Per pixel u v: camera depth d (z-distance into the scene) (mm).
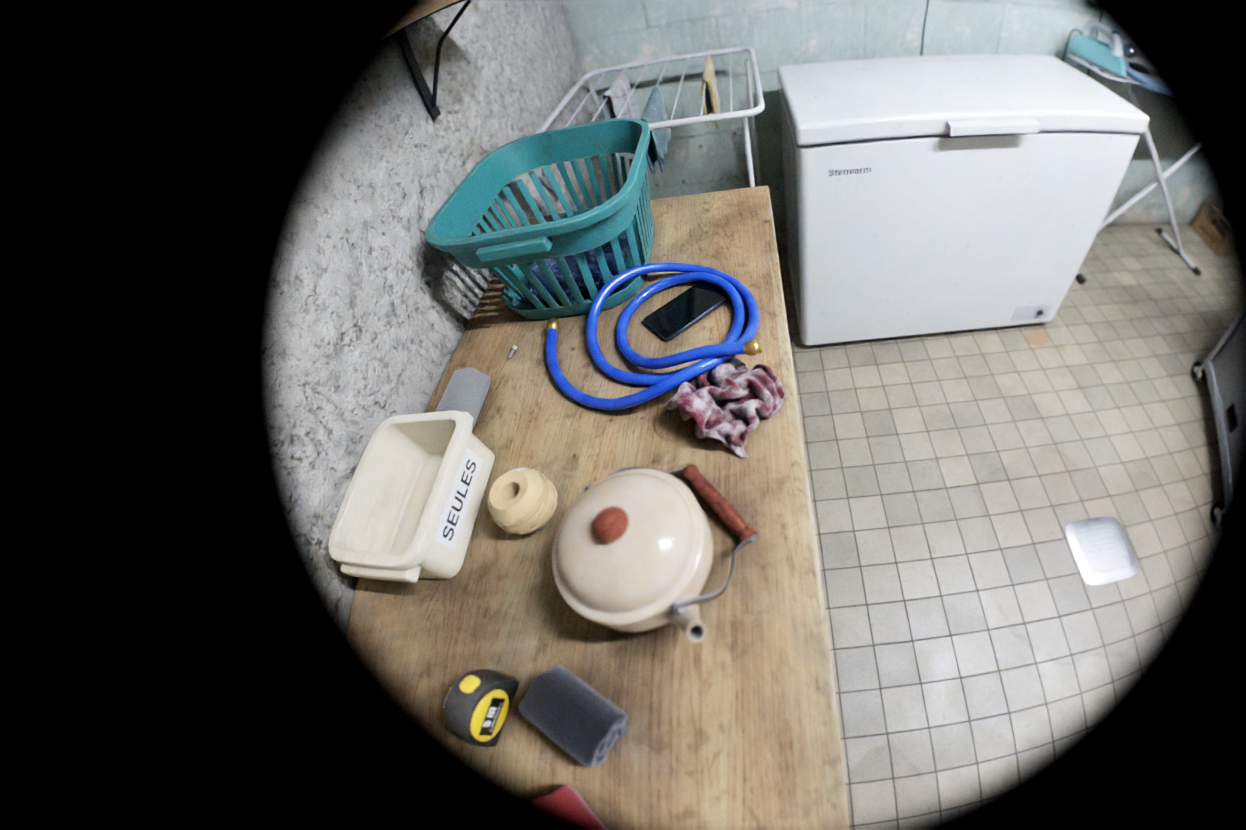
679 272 799
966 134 1007
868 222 1238
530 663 407
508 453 578
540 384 654
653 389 565
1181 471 1191
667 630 422
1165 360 1466
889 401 1489
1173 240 1914
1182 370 1428
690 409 528
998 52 1427
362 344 542
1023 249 1328
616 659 407
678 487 426
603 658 408
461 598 454
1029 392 1451
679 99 1536
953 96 1076
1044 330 1622
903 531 1204
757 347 570
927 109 1025
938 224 1251
